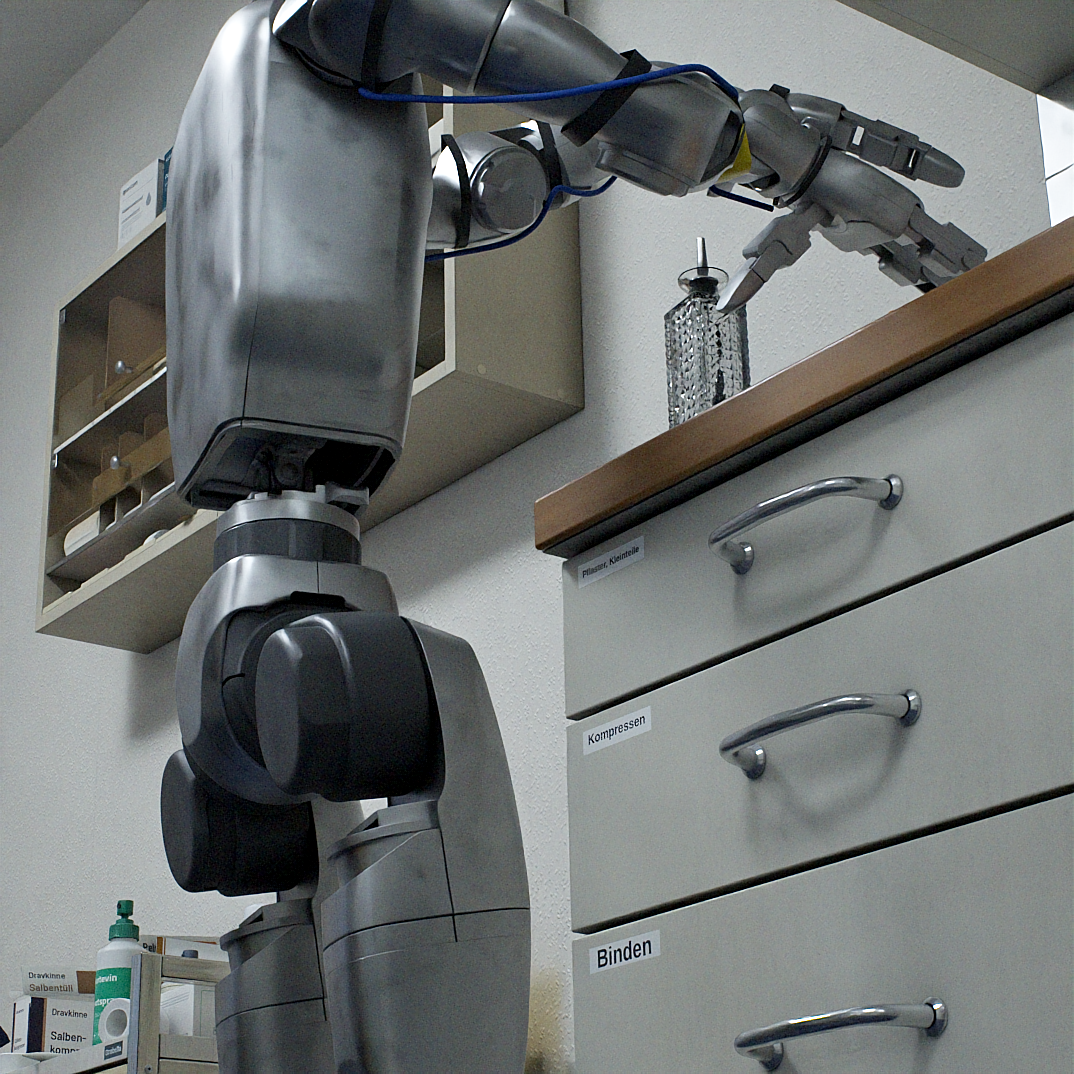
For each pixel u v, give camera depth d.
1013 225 2.135
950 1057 1.223
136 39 3.882
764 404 1.420
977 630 1.269
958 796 1.256
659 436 1.499
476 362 2.541
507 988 1.176
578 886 1.507
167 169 3.268
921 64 2.283
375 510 2.886
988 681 1.255
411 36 1.343
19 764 3.666
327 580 1.314
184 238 1.438
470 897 1.178
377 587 1.327
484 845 1.190
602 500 1.534
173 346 1.452
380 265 1.364
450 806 1.188
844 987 1.295
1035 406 1.269
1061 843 1.192
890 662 1.318
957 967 1.231
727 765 1.413
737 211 2.472
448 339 2.542
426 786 1.227
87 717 3.502
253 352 1.333
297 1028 1.364
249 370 1.334
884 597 1.334
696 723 1.445
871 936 1.287
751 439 1.425
